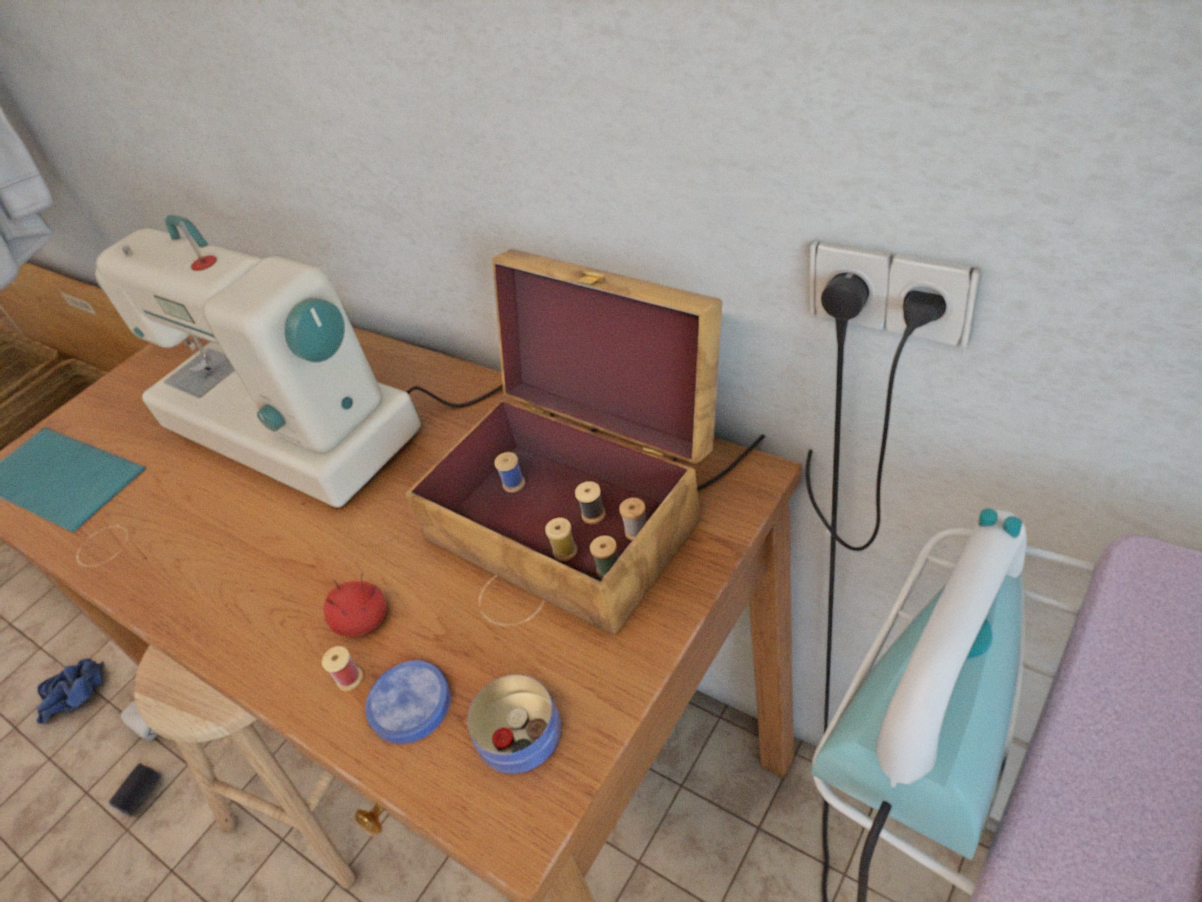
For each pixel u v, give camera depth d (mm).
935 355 826
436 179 1063
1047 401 791
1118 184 634
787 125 750
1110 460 796
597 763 790
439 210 1101
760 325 926
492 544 915
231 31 1092
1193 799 562
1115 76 589
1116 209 646
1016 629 633
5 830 1703
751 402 1016
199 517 1130
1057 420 799
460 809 782
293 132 1164
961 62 638
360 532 1057
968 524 952
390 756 833
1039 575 944
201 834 1622
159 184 1484
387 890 1485
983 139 666
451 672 889
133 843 1634
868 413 924
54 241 1960
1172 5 546
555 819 760
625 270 985
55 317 2215
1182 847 544
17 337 2378
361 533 1055
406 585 983
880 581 1108
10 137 1474
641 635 879
